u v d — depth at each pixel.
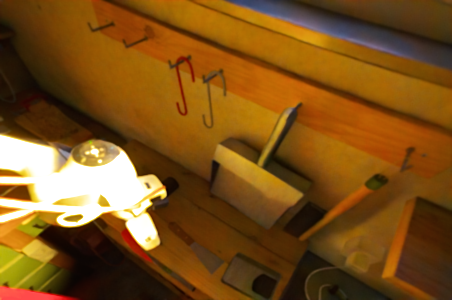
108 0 0.463
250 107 0.462
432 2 0.296
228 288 0.591
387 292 0.656
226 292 0.585
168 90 0.565
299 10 0.345
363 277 0.669
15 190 0.726
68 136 0.831
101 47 0.594
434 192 0.379
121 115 0.796
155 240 0.505
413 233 0.352
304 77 0.362
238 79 0.412
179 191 0.746
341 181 0.466
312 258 0.715
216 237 0.667
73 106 0.983
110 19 0.485
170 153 0.794
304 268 0.696
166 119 0.660
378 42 0.301
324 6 0.356
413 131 0.318
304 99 0.369
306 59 0.343
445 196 0.374
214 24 0.384
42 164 0.354
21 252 0.867
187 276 0.600
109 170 0.328
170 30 0.420
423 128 0.310
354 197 0.407
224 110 0.508
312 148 0.449
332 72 0.336
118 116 0.814
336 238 0.609
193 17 0.396
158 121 0.691
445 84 0.282
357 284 0.681
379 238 0.520
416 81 0.293
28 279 0.939
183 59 0.422
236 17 0.357
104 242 1.320
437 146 0.315
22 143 0.350
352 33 0.312
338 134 0.379
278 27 0.334
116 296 1.388
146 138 0.814
